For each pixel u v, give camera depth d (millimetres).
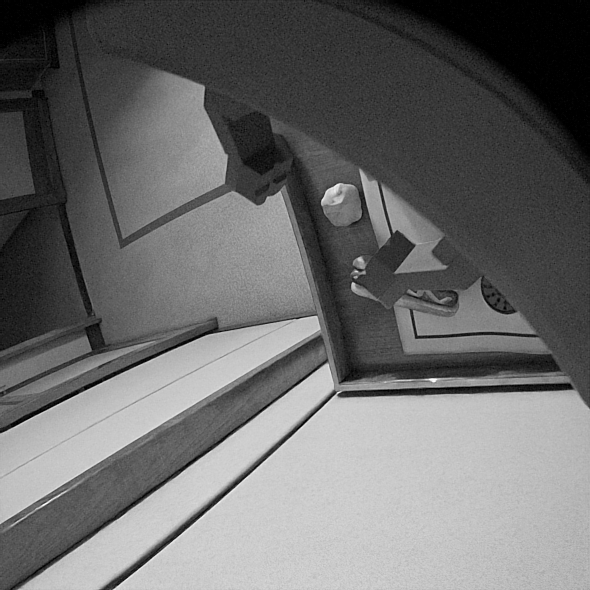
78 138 1949
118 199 1957
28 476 609
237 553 295
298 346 693
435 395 460
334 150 73
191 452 492
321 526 297
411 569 218
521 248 56
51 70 1819
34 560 322
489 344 426
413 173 63
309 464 401
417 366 508
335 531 285
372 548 252
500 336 412
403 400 479
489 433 332
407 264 101
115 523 389
